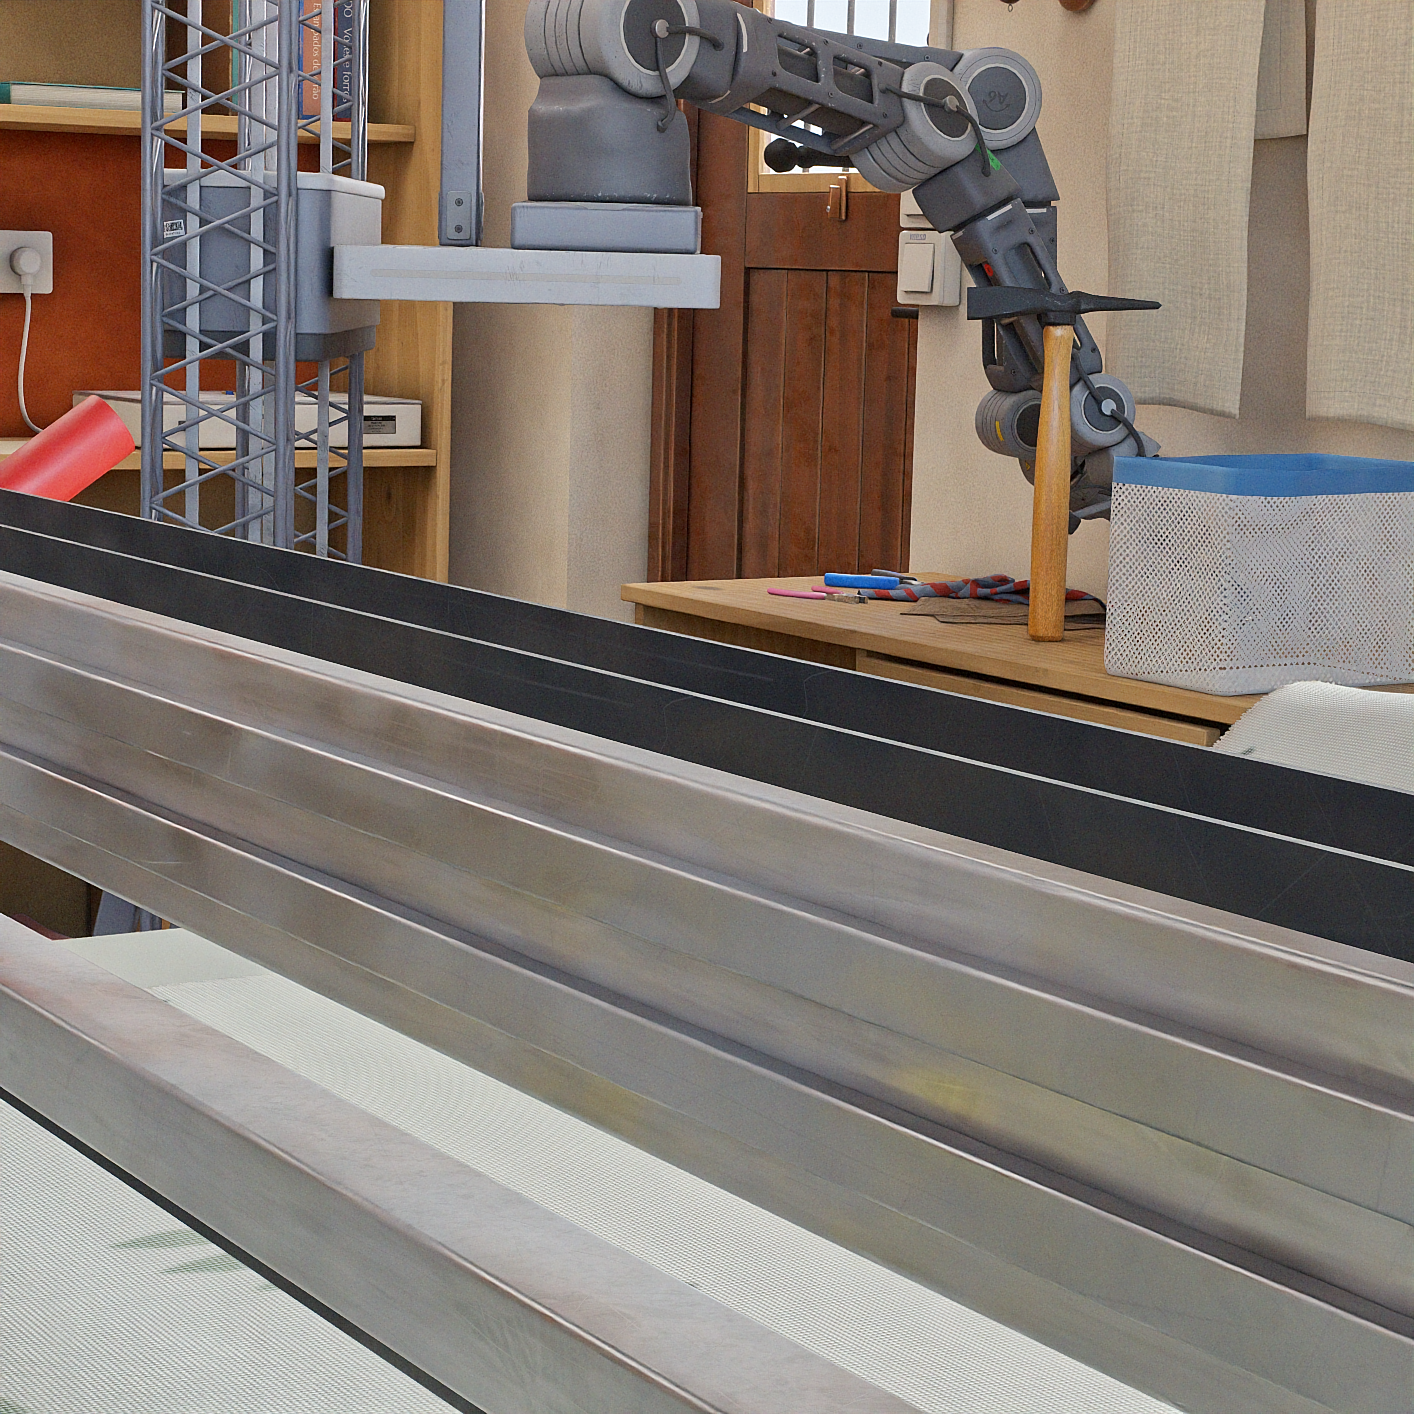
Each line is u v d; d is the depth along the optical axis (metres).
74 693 0.647
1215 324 3.050
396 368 4.348
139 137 4.332
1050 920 0.388
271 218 2.630
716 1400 0.481
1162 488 2.714
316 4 4.187
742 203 4.223
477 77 2.813
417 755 0.531
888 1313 0.727
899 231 3.927
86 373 4.336
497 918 0.510
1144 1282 0.367
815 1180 0.435
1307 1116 0.342
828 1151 0.422
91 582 0.653
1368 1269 0.344
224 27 4.149
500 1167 0.835
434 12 4.199
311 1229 0.596
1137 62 3.114
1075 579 3.404
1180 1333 0.362
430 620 0.605
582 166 2.642
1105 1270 0.373
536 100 2.695
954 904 0.405
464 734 0.516
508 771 0.504
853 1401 0.482
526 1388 0.527
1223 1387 0.365
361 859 0.551
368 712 0.546
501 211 4.439
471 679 0.514
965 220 2.936
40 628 0.679
